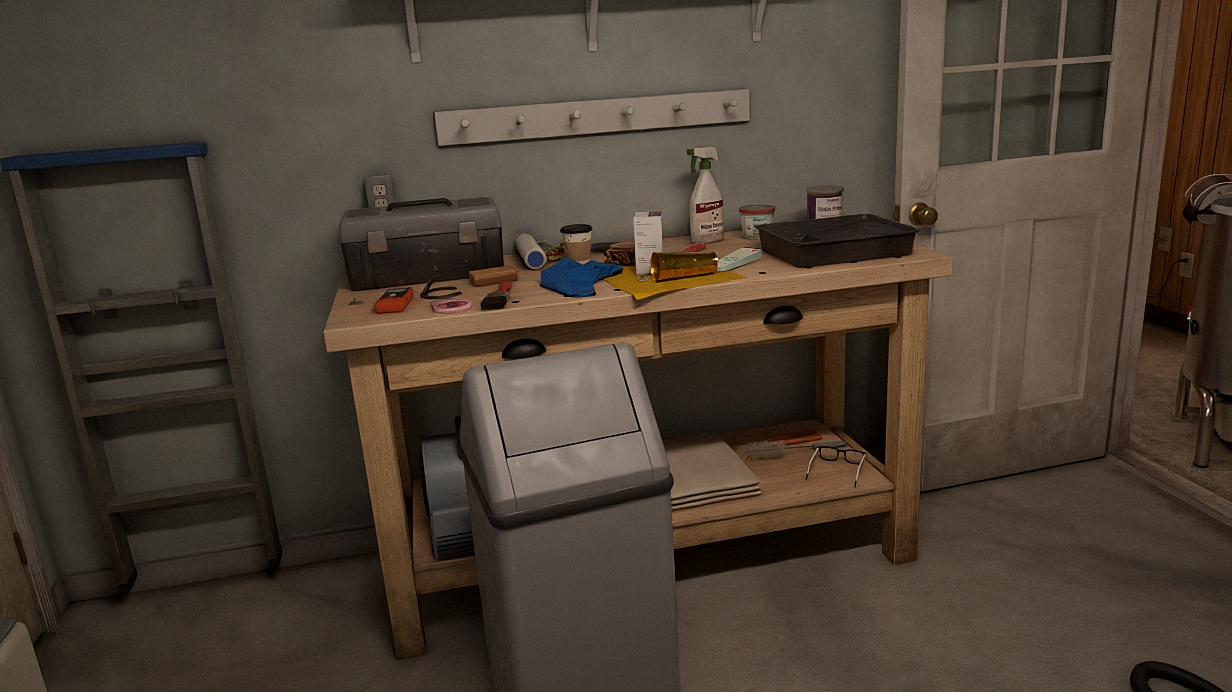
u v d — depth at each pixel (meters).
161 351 2.402
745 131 2.591
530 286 2.141
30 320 2.307
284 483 2.584
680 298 2.036
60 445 2.413
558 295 2.041
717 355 2.778
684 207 2.616
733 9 2.482
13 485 2.293
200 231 2.337
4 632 1.474
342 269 2.447
